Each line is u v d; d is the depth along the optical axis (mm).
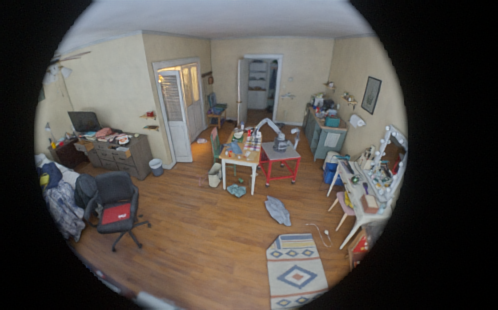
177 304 1439
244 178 3175
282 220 2293
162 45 2795
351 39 2915
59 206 1842
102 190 1994
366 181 1902
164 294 1528
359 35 2517
